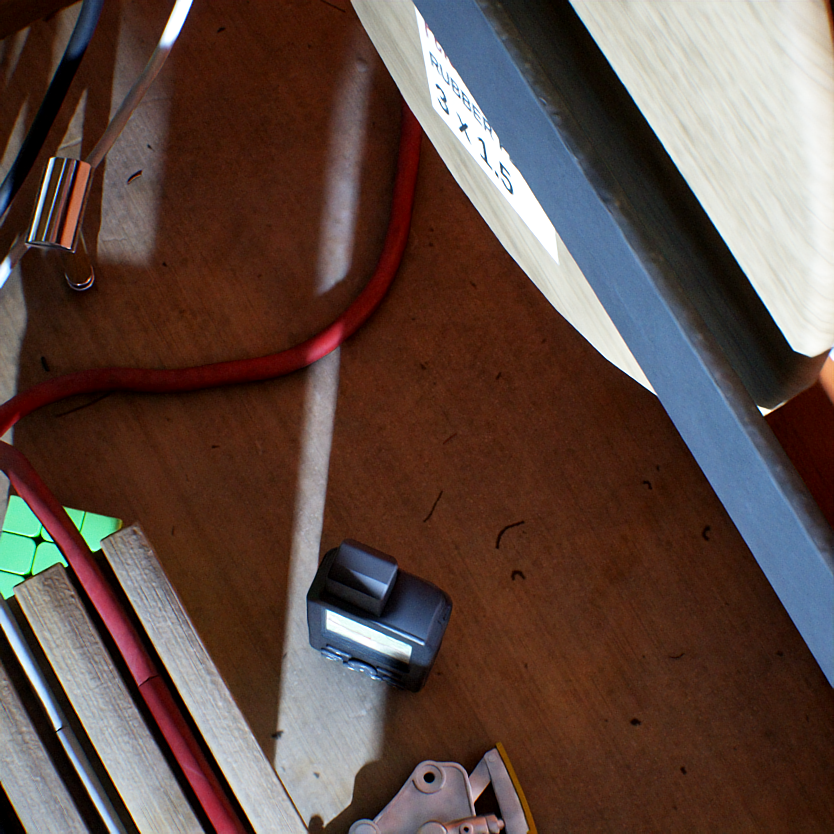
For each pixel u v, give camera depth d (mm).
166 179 1114
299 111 1129
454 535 1065
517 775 1031
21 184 1067
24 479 869
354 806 1023
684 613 1059
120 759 824
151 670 835
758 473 439
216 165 1118
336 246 1107
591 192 451
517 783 1017
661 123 451
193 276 1099
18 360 1081
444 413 1084
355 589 895
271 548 1059
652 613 1059
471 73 489
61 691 842
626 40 446
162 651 837
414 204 1116
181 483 1066
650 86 446
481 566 1061
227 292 1097
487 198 606
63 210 992
